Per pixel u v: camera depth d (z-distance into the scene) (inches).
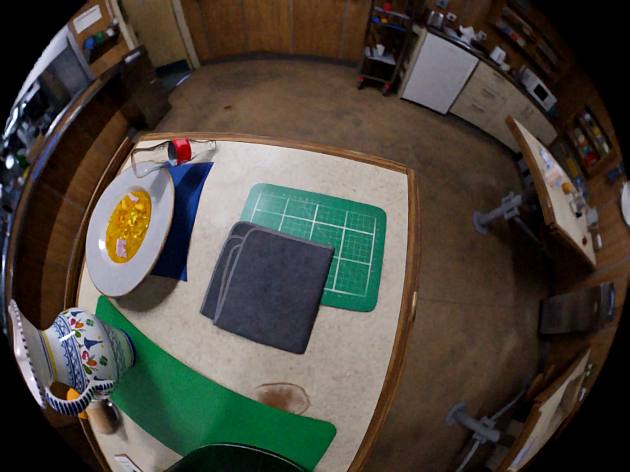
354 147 51.68
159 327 9.50
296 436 7.53
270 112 56.08
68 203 30.76
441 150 54.17
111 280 8.45
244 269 10.64
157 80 43.11
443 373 32.42
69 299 8.10
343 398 8.71
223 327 9.49
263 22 50.97
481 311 37.26
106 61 21.63
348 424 8.02
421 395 30.81
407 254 11.68
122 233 9.70
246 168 13.36
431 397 30.34
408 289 10.94
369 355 9.63
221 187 12.81
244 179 13.05
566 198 16.67
